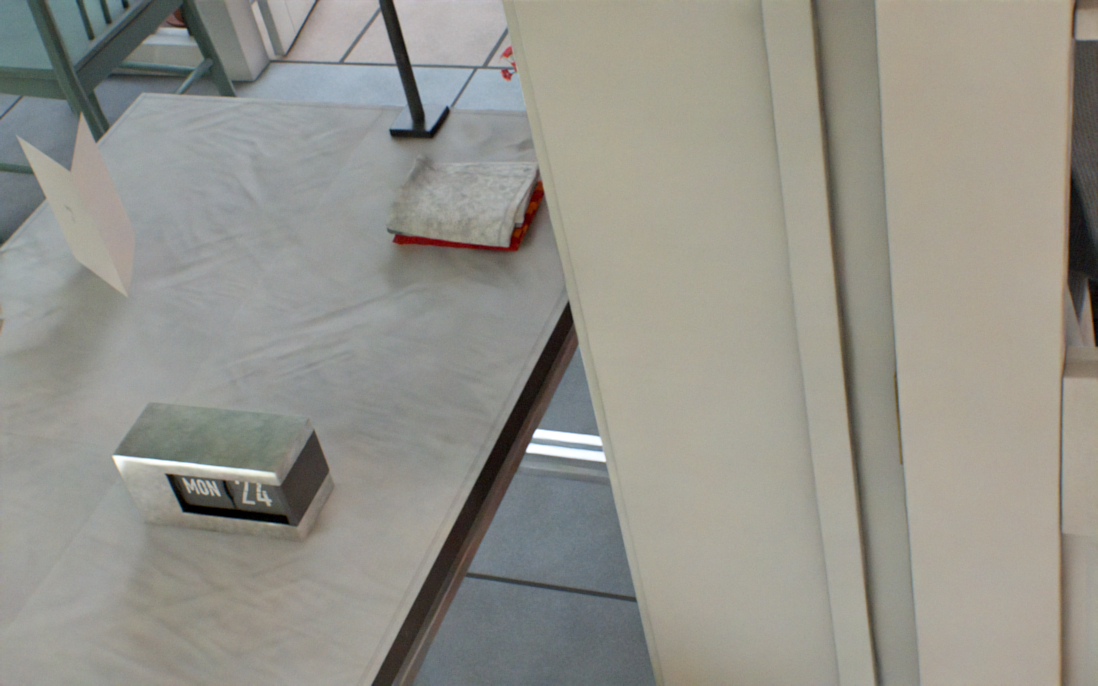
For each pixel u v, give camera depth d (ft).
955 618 4.507
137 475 5.302
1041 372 3.857
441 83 12.350
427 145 6.889
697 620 5.111
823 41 3.610
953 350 3.890
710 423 4.514
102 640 5.122
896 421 4.279
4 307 6.564
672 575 5.007
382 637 4.911
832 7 3.549
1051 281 3.680
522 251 6.215
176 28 13.765
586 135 3.996
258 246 6.564
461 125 6.956
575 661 8.028
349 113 7.195
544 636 8.180
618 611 8.211
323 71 12.805
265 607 5.093
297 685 4.837
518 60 3.933
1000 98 3.417
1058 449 3.999
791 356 4.250
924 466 4.166
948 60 3.394
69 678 5.032
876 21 3.388
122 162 7.229
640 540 4.948
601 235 4.192
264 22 12.859
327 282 6.298
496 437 5.470
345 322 6.091
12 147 12.775
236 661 4.952
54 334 6.369
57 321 6.429
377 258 6.355
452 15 13.090
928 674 4.696
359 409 5.707
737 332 4.257
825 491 4.487
